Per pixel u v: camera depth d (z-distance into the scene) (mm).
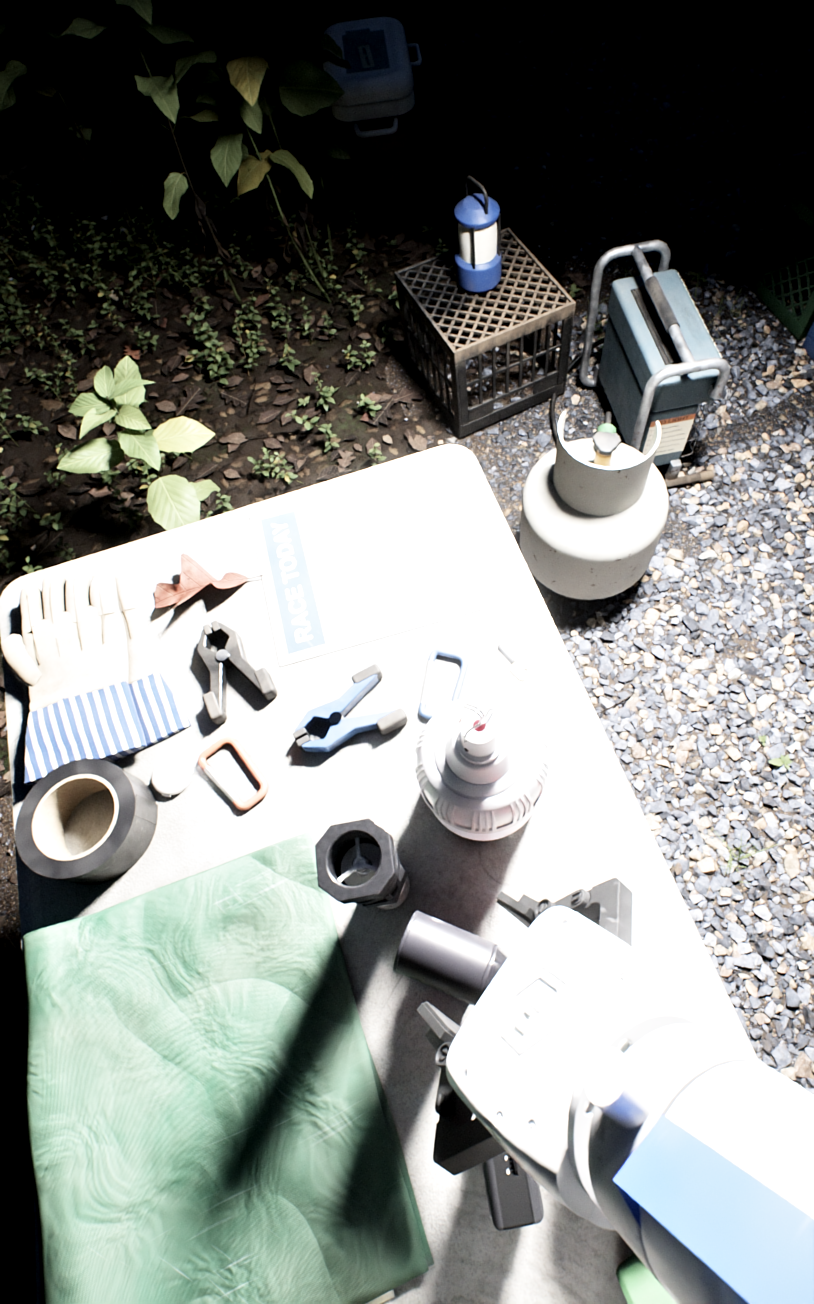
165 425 1419
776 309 1954
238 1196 562
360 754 717
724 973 1276
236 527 848
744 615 1576
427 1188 560
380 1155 564
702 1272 191
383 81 2026
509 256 1725
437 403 1887
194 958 635
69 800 697
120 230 2310
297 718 738
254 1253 545
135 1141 576
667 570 1640
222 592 810
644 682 1530
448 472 862
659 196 2226
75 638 768
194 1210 560
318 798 700
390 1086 591
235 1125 582
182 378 2006
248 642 780
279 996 621
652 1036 253
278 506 858
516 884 654
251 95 1496
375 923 646
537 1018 308
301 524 841
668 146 2328
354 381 1963
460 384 1683
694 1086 225
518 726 588
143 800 675
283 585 806
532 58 2583
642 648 1556
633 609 1607
